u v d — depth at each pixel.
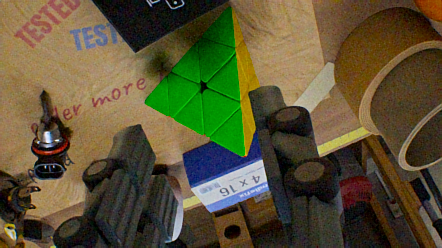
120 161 0.145
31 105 0.261
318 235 0.083
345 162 1.721
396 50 0.252
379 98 0.267
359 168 1.731
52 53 0.235
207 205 0.347
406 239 1.834
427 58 0.246
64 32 0.227
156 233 0.150
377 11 0.278
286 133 0.125
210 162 0.327
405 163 0.266
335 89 0.333
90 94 0.269
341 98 0.344
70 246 0.107
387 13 0.274
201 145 0.342
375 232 1.922
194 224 1.833
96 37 0.237
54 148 0.267
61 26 0.223
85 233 0.110
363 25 0.280
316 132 0.372
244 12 0.253
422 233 1.279
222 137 0.241
